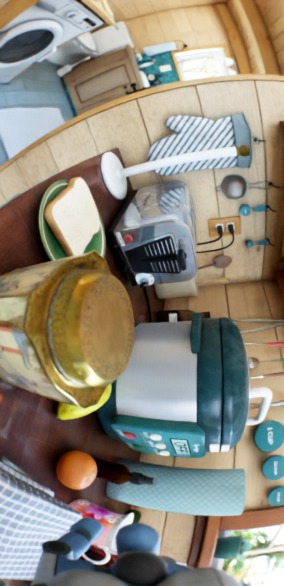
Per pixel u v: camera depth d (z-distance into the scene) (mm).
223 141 436
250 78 304
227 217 630
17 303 104
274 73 804
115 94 1379
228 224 641
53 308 117
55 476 176
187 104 400
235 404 228
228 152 383
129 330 179
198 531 229
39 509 79
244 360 271
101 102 1436
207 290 852
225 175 533
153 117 439
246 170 508
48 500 94
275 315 662
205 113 411
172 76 1442
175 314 718
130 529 50
